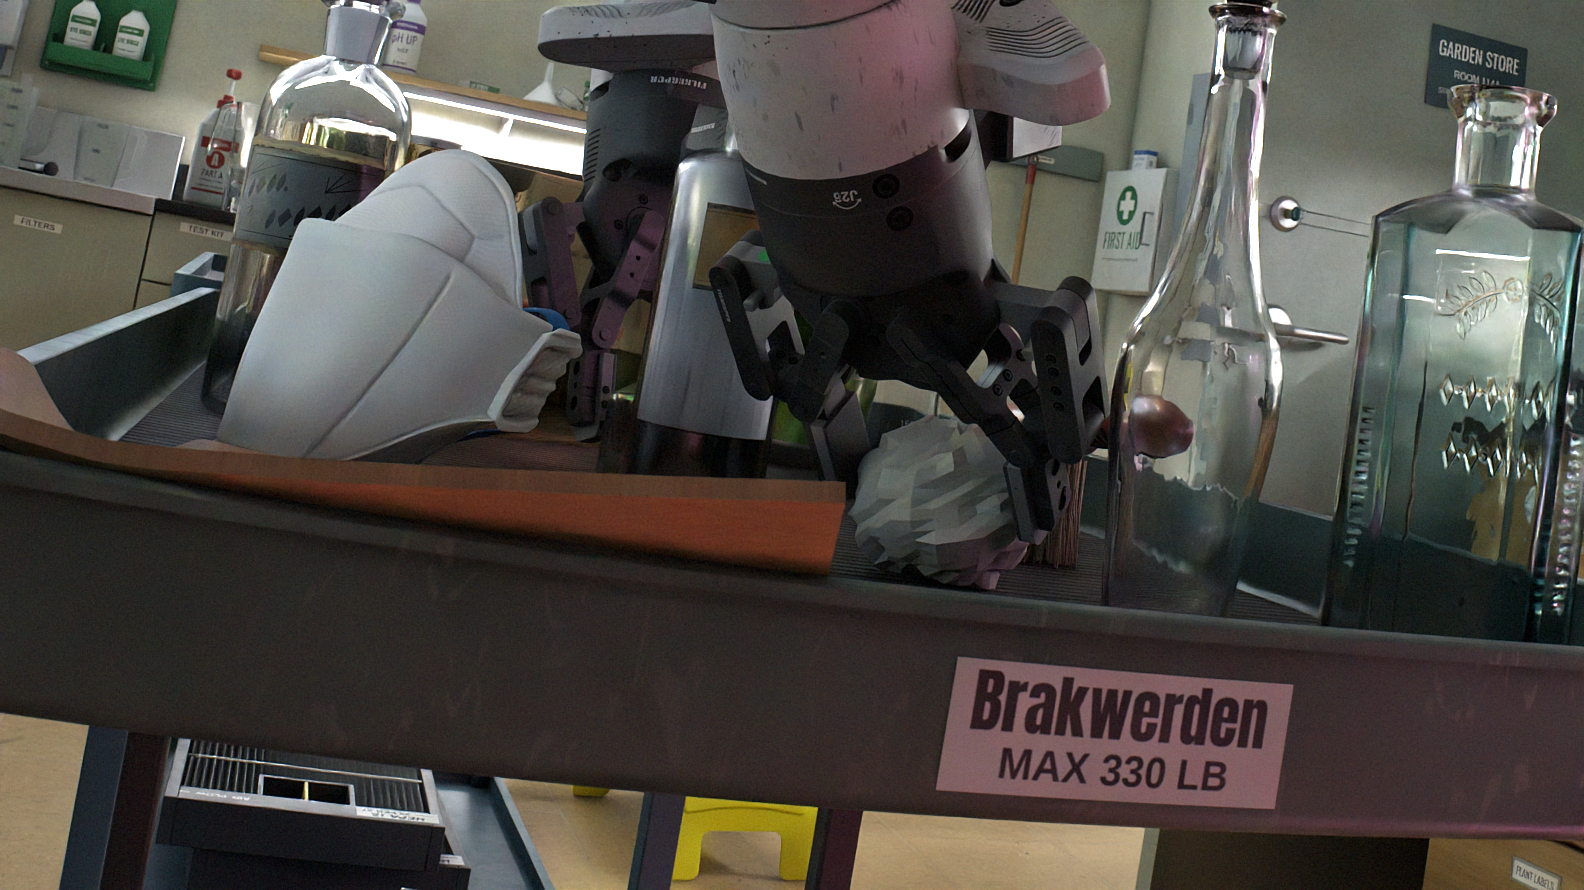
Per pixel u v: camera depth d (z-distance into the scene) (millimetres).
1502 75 3031
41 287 3484
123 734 1221
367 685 278
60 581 265
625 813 2706
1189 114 4669
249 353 594
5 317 3449
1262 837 2666
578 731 287
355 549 281
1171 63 5062
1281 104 2854
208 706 270
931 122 499
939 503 565
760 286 582
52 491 263
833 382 577
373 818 1619
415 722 279
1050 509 558
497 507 283
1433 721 339
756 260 578
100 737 1215
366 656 279
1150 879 2589
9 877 1932
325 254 604
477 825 1942
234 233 713
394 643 280
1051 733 313
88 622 266
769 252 532
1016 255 4937
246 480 275
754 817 2506
